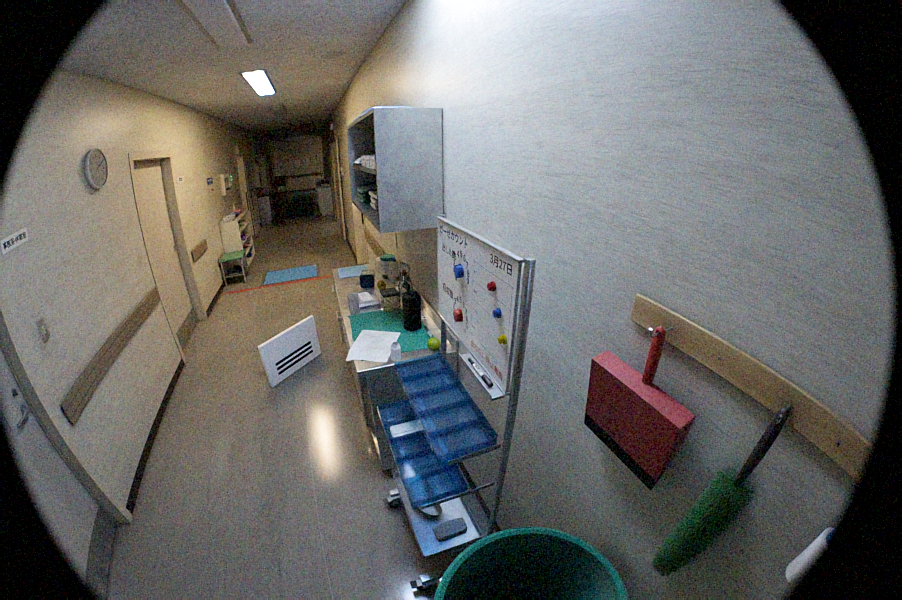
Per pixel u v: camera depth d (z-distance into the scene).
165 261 2.950
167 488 1.620
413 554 1.466
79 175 1.328
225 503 1.622
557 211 0.824
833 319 0.269
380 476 1.921
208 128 4.232
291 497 1.734
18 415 0.720
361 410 2.455
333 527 1.584
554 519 1.034
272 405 2.458
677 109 0.449
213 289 4.201
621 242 0.649
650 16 0.417
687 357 0.533
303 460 1.998
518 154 0.929
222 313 3.902
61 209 1.172
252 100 3.954
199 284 3.671
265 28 1.623
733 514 0.382
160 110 2.504
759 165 0.344
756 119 0.323
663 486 0.594
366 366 1.551
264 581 1.236
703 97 0.395
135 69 1.513
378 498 1.777
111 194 1.766
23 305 0.840
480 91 1.042
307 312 3.920
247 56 2.095
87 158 1.365
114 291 1.800
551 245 0.874
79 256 1.386
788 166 0.299
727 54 0.322
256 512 1.606
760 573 0.325
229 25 1.380
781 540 0.306
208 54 1.798
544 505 1.091
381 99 2.362
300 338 2.867
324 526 1.584
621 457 0.668
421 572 1.375
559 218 0.823
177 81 2.184
